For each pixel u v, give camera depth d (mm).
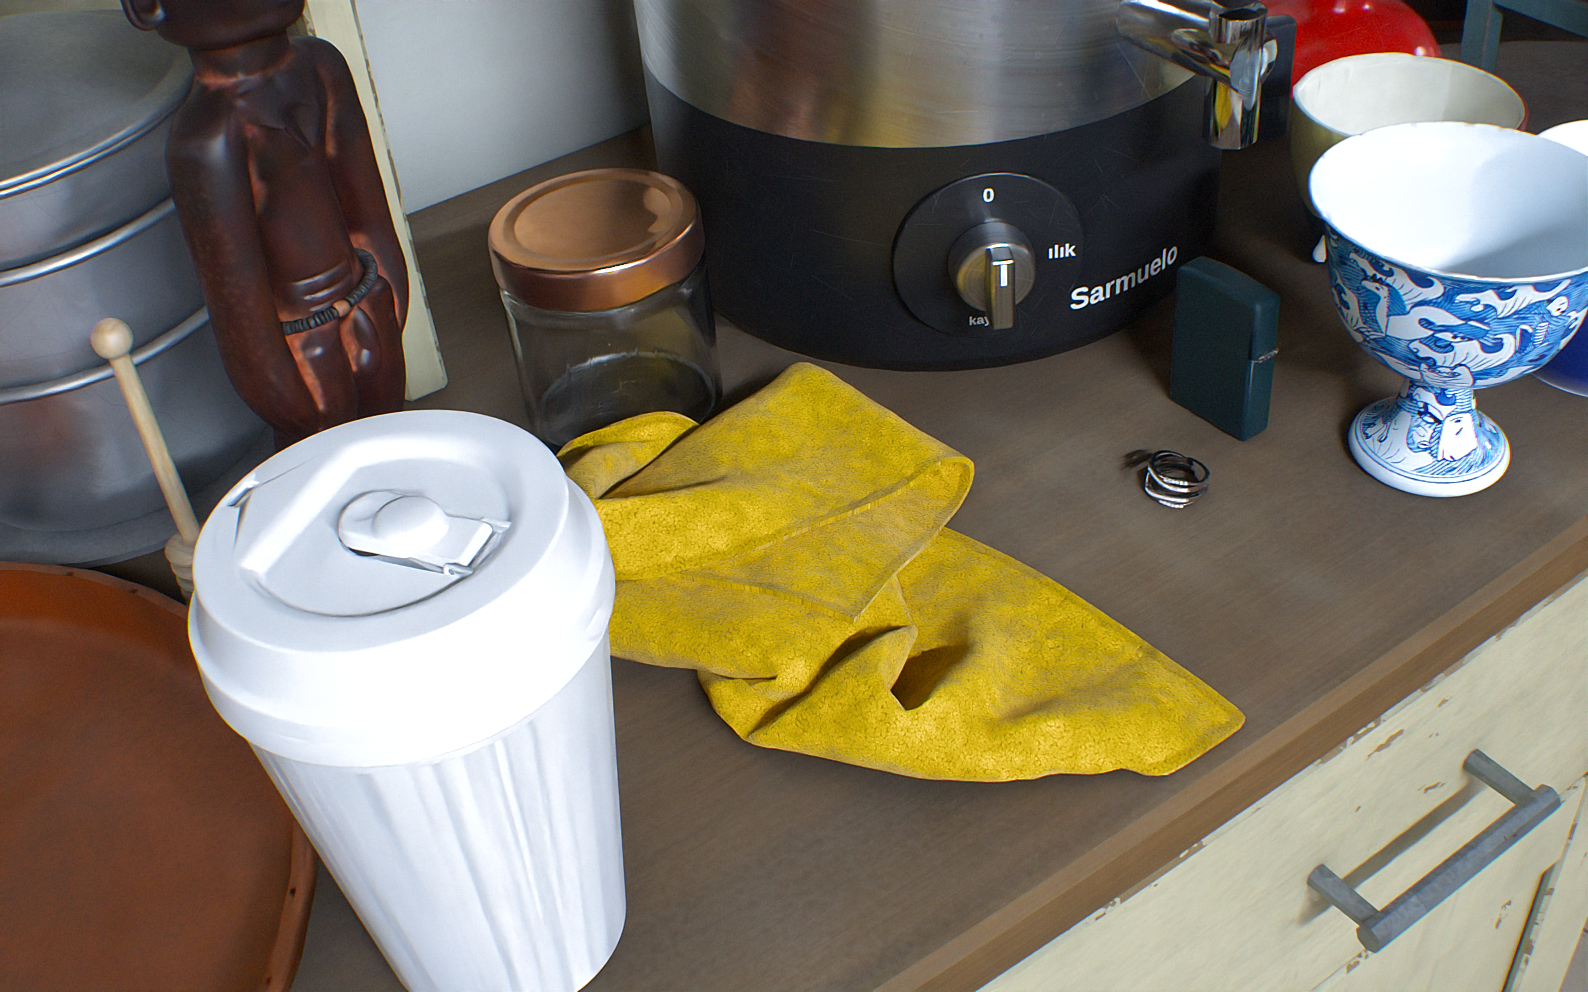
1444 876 544
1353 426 561
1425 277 469
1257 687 478
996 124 546
